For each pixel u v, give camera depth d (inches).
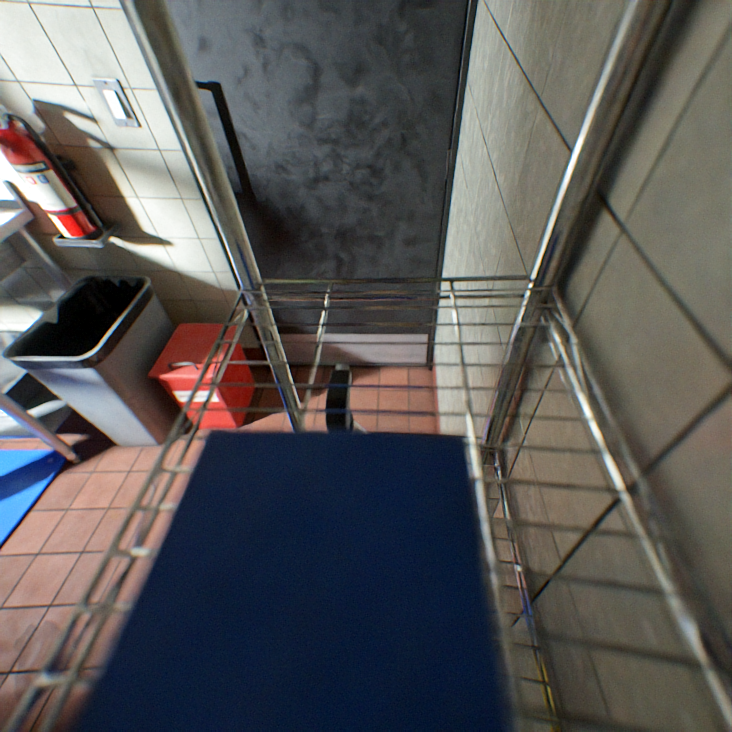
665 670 11.73
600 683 15.28
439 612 5.65
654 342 11.32
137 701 5.37
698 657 10.51
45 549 63.42
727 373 9.14
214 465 7.38
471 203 39.48
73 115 53.02
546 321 18.79
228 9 44.65
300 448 7.48
